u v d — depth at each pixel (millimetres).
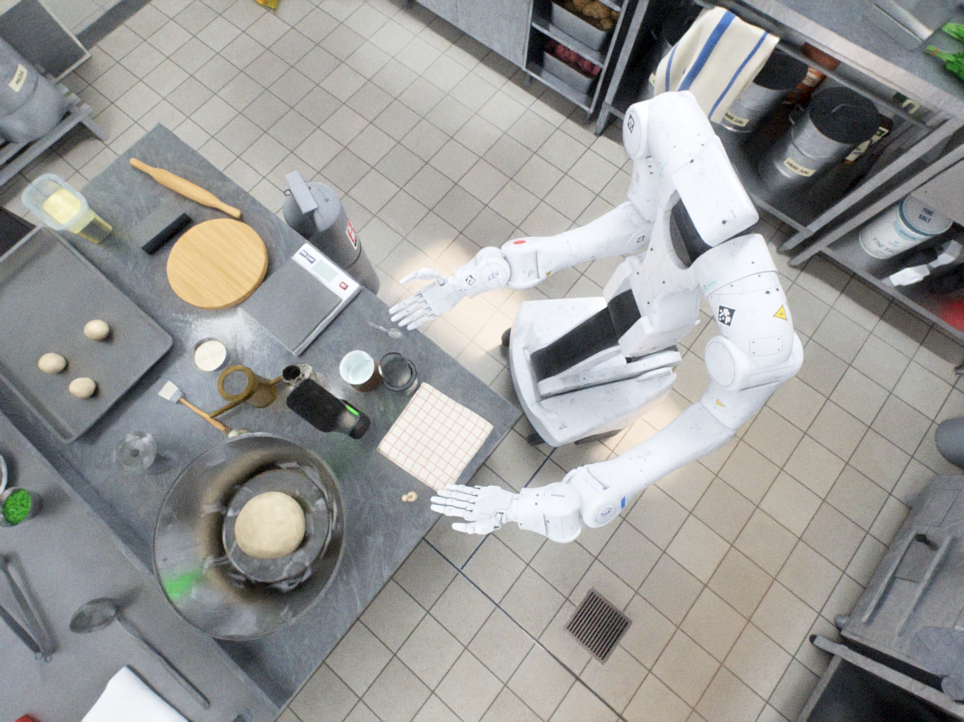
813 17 1258
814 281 1971
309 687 1619
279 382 1002
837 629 1635
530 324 1550
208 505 918
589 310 1553
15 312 1075
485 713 1589
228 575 901
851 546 1703
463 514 849
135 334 1056
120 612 905
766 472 1775
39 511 956
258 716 862
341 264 1624
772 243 2020
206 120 2240
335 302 1027
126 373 1033
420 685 1614
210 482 908
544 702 1594
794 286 1967
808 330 1917
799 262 1935
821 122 1577
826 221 1739
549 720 1581
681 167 616
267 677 869
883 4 1207
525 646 1639
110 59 2346
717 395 761
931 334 1903
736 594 1669
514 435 1828
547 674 1616
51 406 1017
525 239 940
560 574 1697
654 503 1754
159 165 1175
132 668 886
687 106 689
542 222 2066
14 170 2006
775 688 1593
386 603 1682
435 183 2128
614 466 829
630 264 973
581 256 962
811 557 1696
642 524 1736
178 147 1188
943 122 1293
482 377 1891
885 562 1564
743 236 627
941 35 1235
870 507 1736
